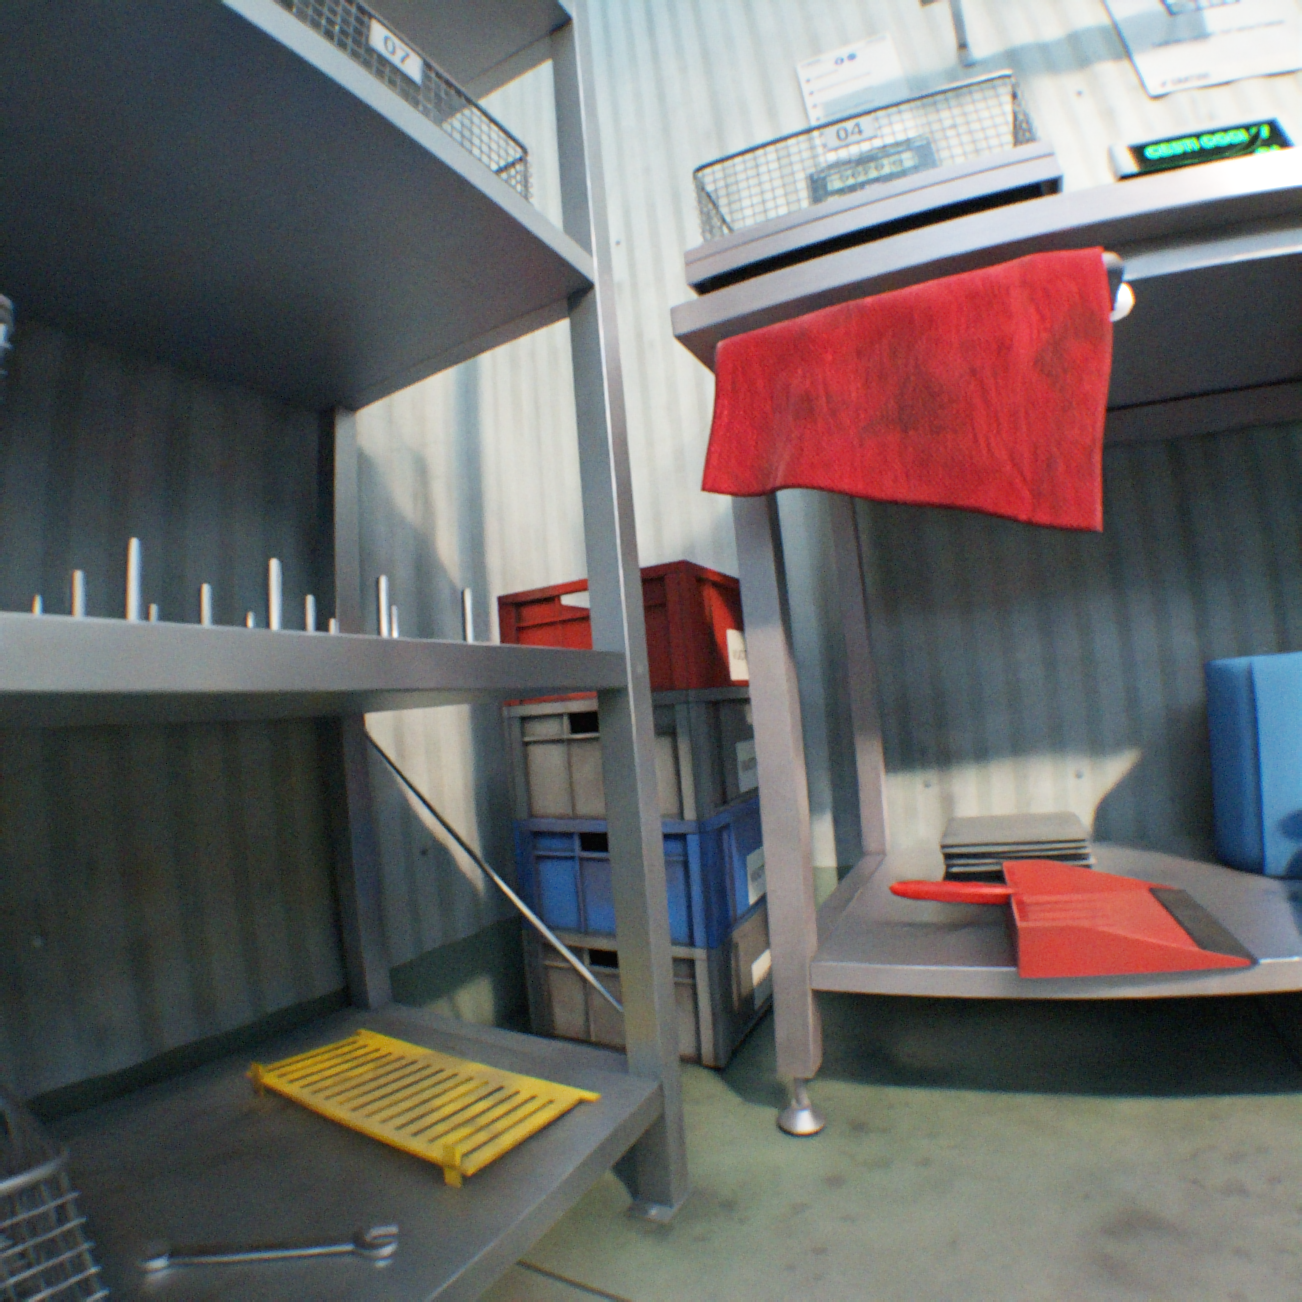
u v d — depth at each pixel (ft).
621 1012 2.064
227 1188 1.352
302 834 2.538
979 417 1.731
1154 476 3.195
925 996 3.170
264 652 1.009
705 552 4.503
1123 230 1.718
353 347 2.279
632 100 4.867
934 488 1.816
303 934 2.472
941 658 3.749
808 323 1.968
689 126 4.617
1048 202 1.765
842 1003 3.241
